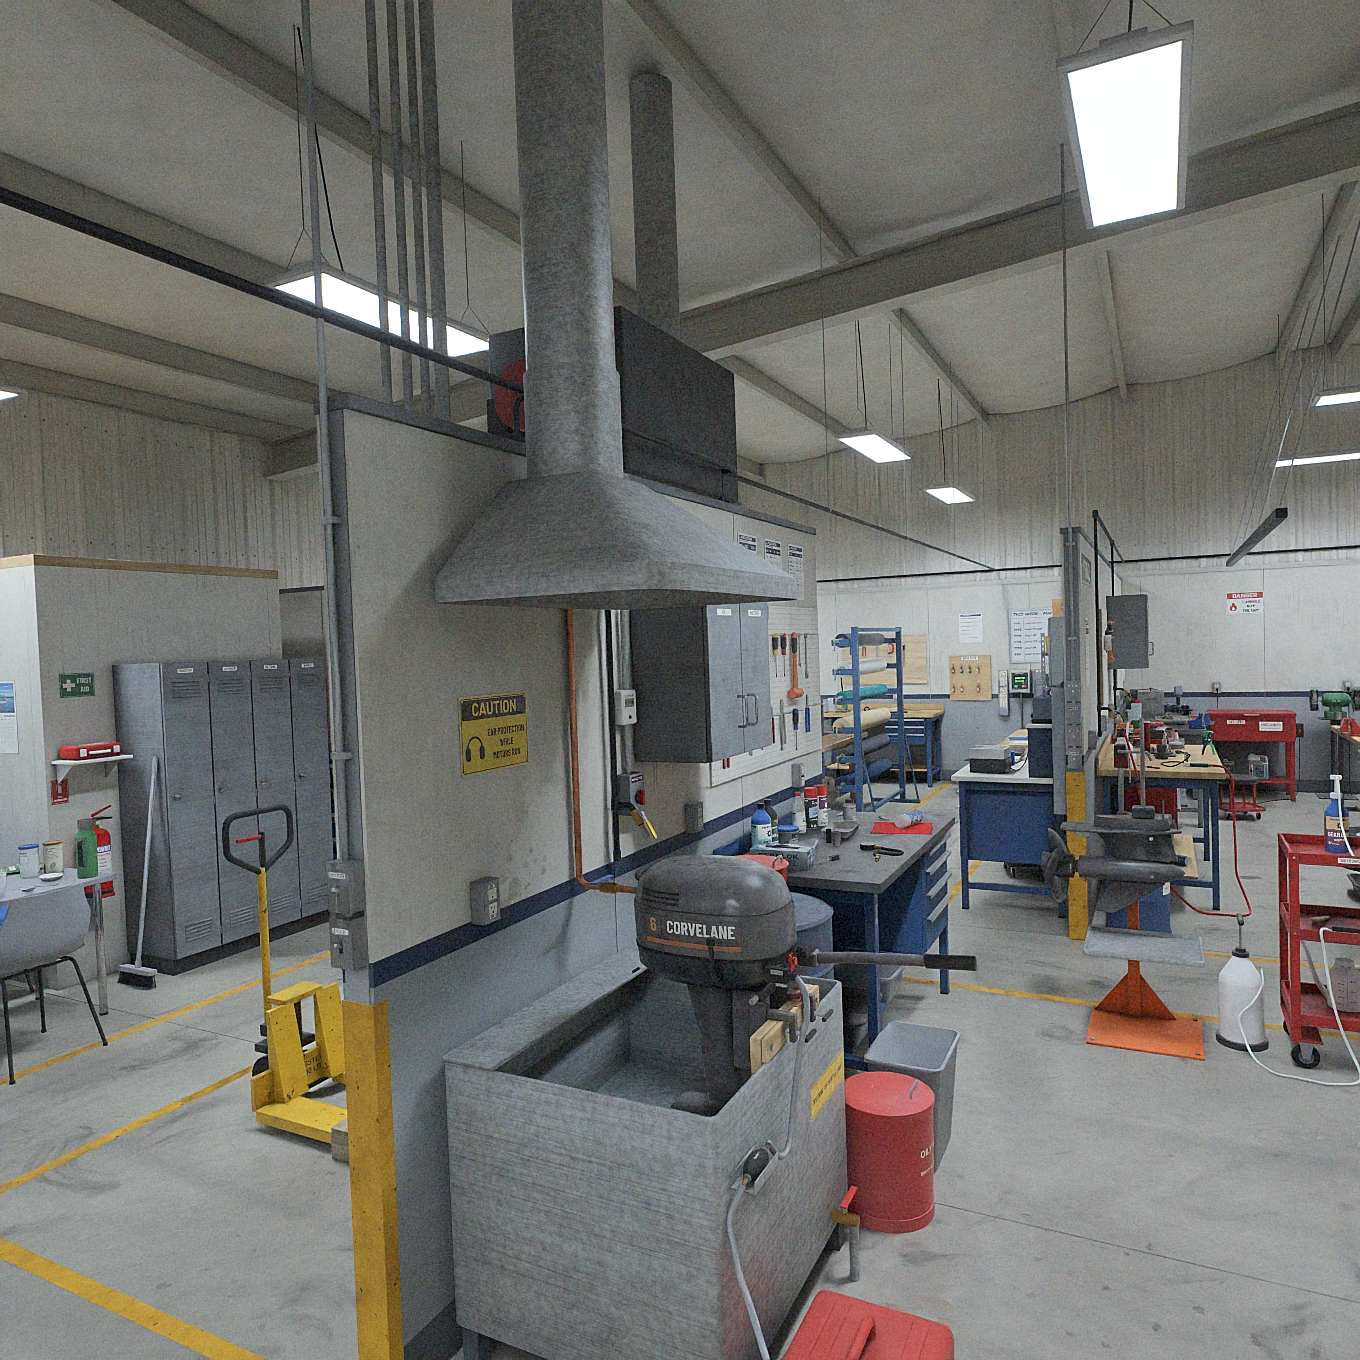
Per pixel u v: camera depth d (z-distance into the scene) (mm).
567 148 2518
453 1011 2493
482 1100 2334
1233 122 5295
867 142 5116
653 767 3489
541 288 2544
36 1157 3541
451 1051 2417
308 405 7992
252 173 4773
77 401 7319
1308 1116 3516
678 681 3267
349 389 8226
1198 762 6513
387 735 2297
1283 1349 2390
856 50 4322
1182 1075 3873
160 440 8007
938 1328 2221
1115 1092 3750
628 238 5925
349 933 2206
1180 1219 2930
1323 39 4653
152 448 7916
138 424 7837
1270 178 5262
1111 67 2572
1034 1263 2749
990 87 4753
